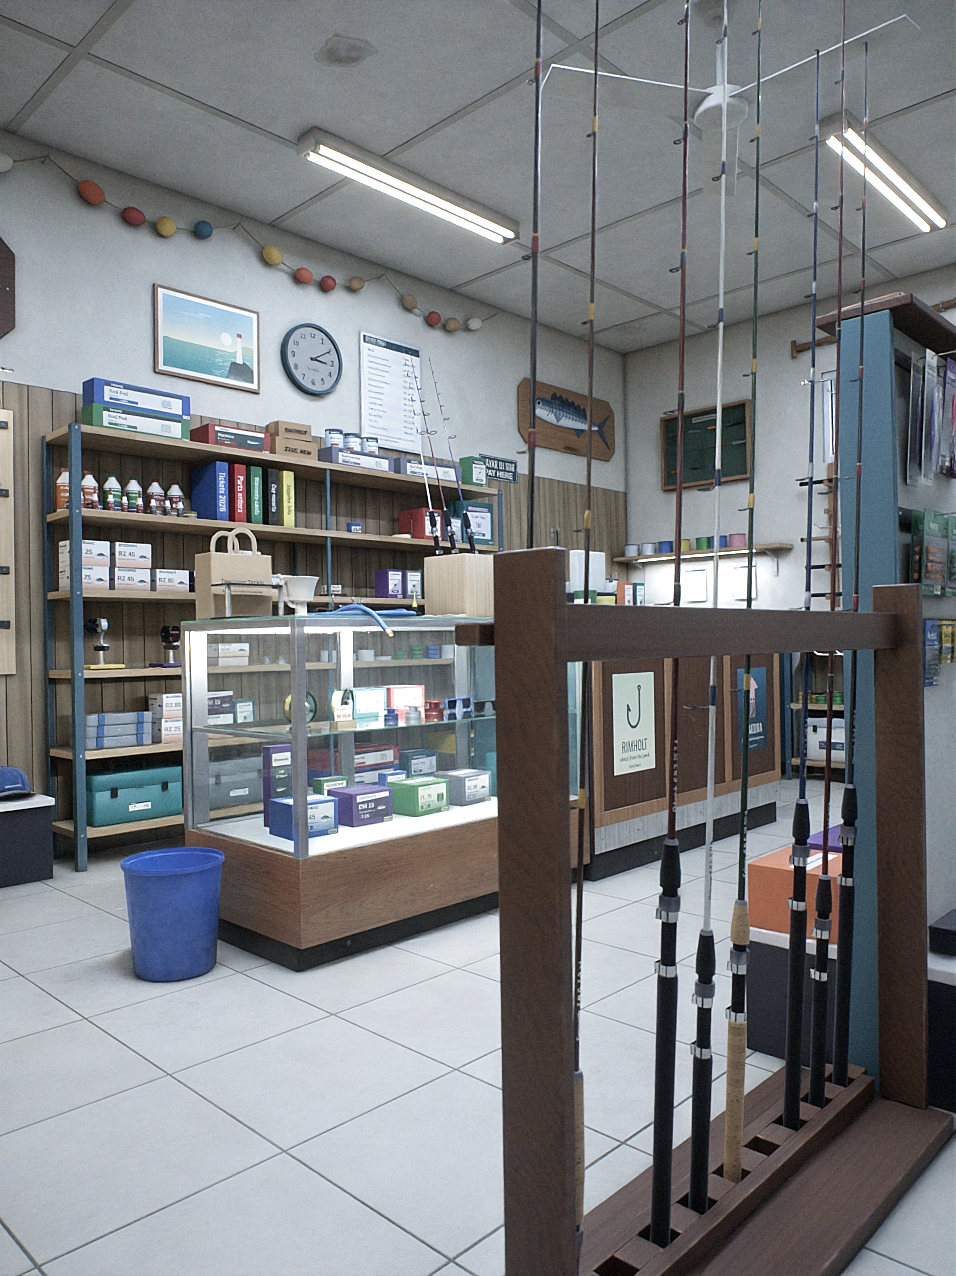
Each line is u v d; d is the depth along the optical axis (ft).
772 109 11.573
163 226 13.008
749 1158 4.450
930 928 5.557
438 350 17.210
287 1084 5.727
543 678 2.813
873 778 5.454
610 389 21.128
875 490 5.432
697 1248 3.838
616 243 15.511
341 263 15.597
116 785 11.782
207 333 13.704
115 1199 4.525
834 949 5.695
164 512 12.342
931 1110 5.054
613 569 21.090
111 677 12.625
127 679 12.789
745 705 4.263
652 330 19.942
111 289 12.698
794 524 18.637
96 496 11.666
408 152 12.497
